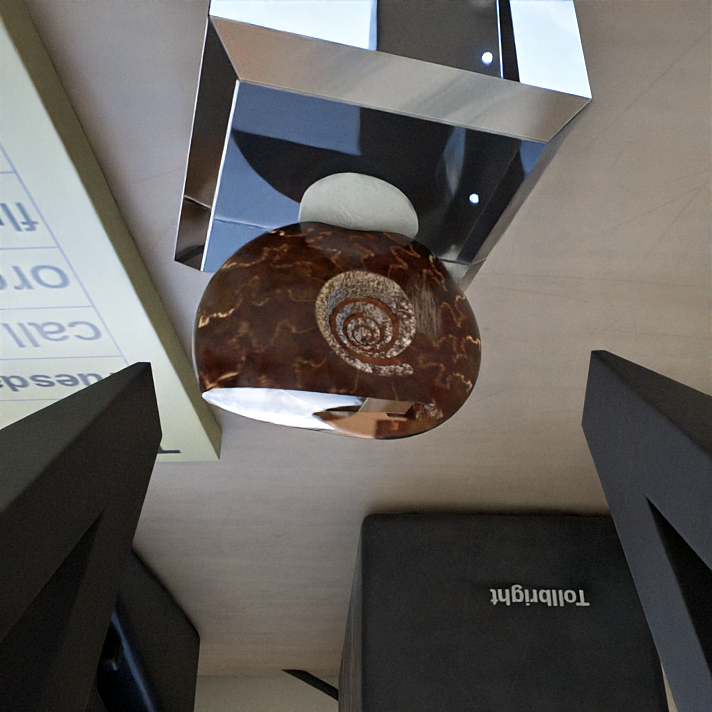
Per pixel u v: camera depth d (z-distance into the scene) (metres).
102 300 0.183
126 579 0.338
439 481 0.294
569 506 0.316
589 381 0.098
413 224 0.124
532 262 0.187
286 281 0.111
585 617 0.290
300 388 0.104
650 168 0.161
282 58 0.104
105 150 0.157
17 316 0.188
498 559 0.299
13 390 0.218
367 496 0.306
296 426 0.112
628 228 0.177
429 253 0.124
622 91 0.145
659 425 0.080
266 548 0.357
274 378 0.104
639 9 0.131
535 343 0.216
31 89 0.133
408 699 0.274
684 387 0.085
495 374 0.230
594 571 0.298
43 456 0.074
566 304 0.201
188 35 0.135
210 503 0.312
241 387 0.104
